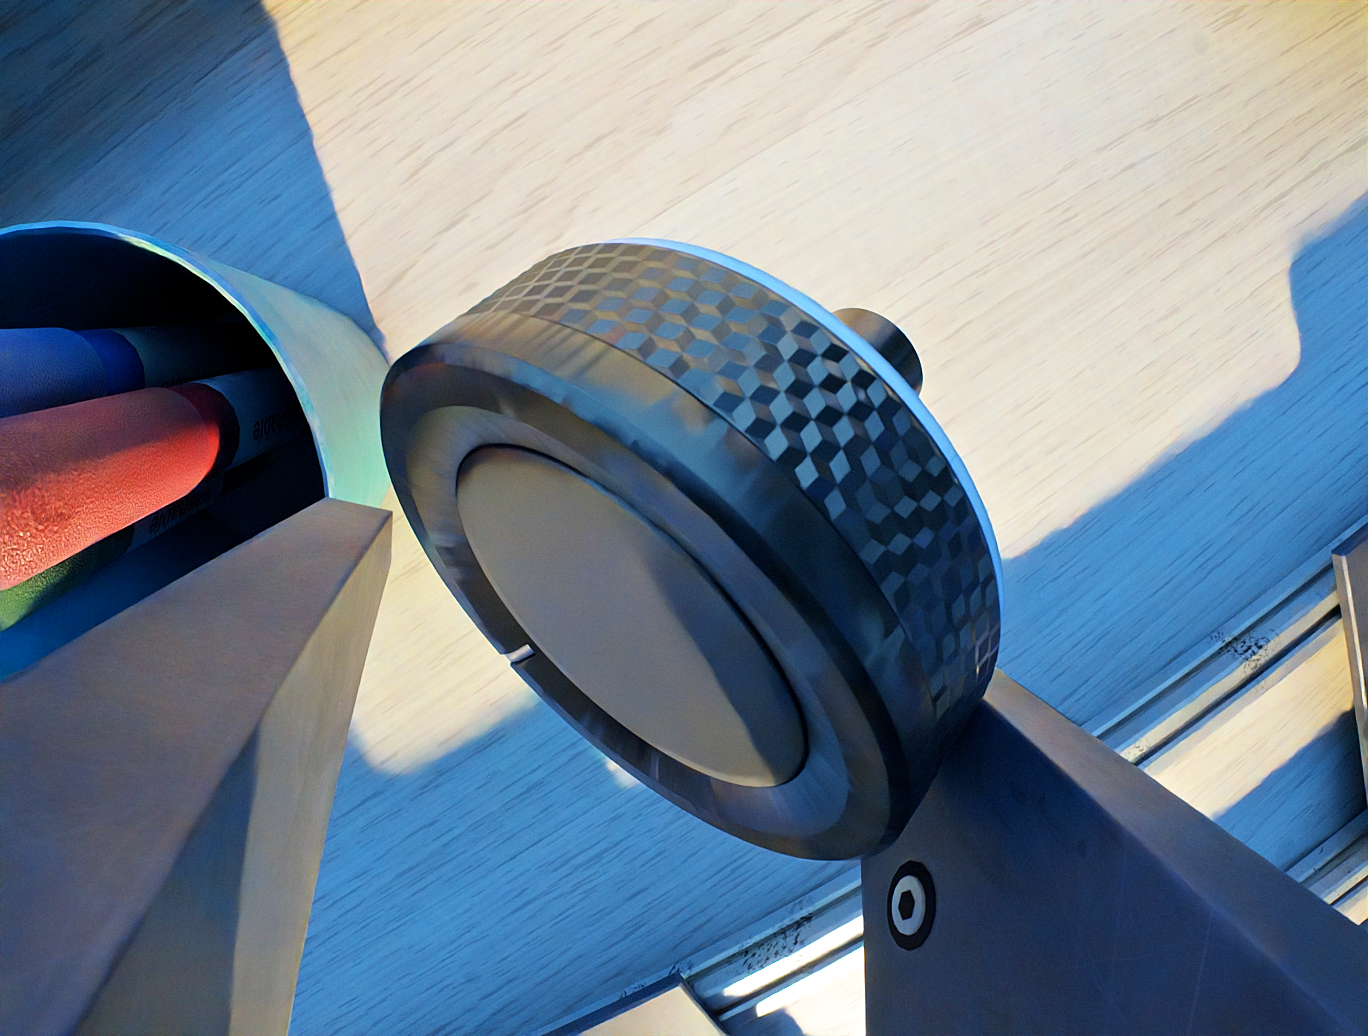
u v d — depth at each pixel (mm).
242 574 51
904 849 75
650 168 193
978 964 60
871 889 79
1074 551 238
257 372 136
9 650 116
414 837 224
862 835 61
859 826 60
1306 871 288
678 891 243
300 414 147
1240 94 212
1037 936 55
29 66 161
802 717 58
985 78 200
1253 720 270
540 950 241
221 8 166
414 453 69
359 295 189
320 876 223
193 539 179
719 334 51
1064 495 233
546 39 181
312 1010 234
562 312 52
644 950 247
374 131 180
